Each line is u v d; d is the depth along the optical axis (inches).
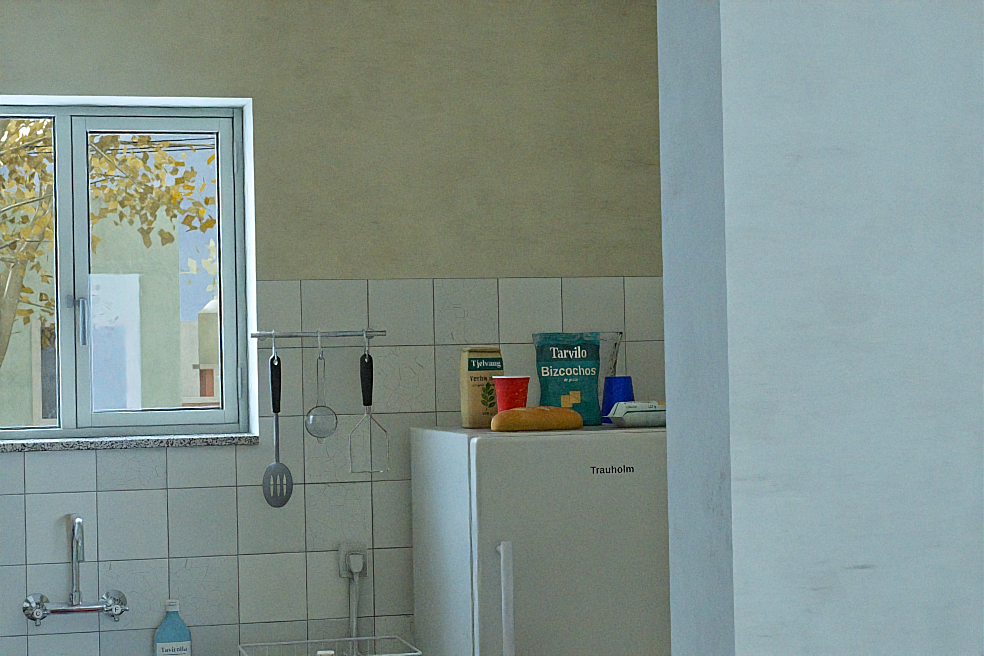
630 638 151.57
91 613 166.09
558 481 150.38
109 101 170.52
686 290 64.87
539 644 149.74
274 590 170.00
